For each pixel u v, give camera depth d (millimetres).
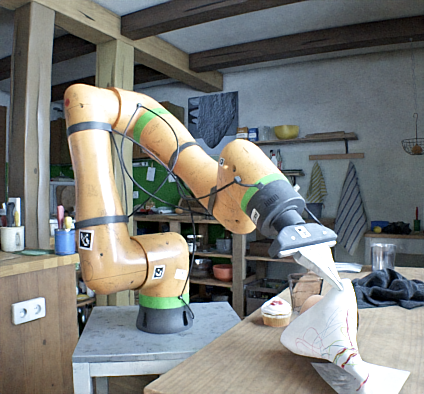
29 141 1997
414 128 3130
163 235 1018
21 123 1990
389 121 3230
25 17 1997
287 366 630
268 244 3179
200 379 589
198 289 4160
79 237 873
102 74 2643
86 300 2646
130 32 2573
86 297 2682
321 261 638
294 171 3461
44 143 2084
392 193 3224
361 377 499
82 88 925
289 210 691
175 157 950
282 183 703
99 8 2419
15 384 1434
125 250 883
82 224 866
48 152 2110
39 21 2024
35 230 2030
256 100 3830
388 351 668
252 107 3852
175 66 3216
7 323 1422
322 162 3520
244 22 2742
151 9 2470
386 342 712
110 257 854
